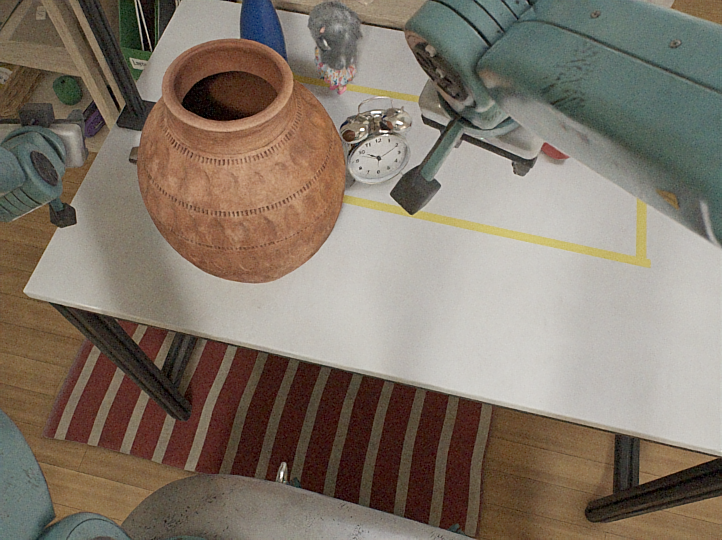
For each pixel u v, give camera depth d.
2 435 0.378
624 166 0.246
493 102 0.333
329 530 0.564
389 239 0.929
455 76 0.321
